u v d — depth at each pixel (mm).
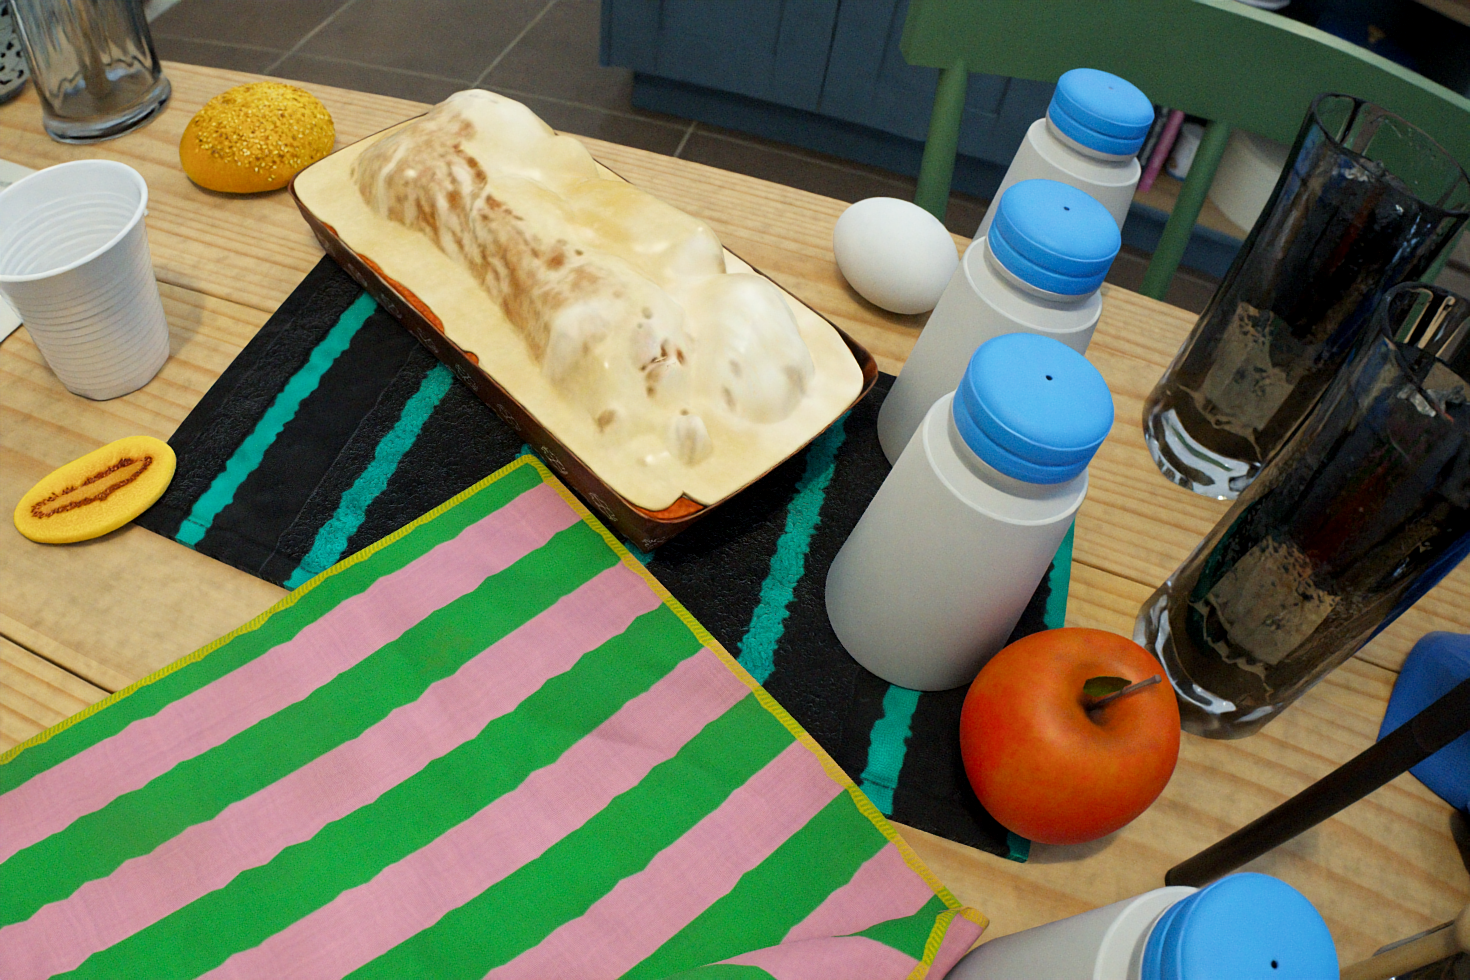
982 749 237
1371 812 253
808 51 1535
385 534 325
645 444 302
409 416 356
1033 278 260
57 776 275
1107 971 163
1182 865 241
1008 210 260
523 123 366
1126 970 161
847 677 290
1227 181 1440
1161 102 417
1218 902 146
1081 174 321
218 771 277
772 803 267
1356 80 363
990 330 277
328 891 256
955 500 232
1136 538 323
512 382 320
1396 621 296
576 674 291
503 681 291
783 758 273
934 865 257
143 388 372
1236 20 370
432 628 301
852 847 259
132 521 332
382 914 251
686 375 312
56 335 333
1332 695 280
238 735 284
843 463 340
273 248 422
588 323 304
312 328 385
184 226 435
